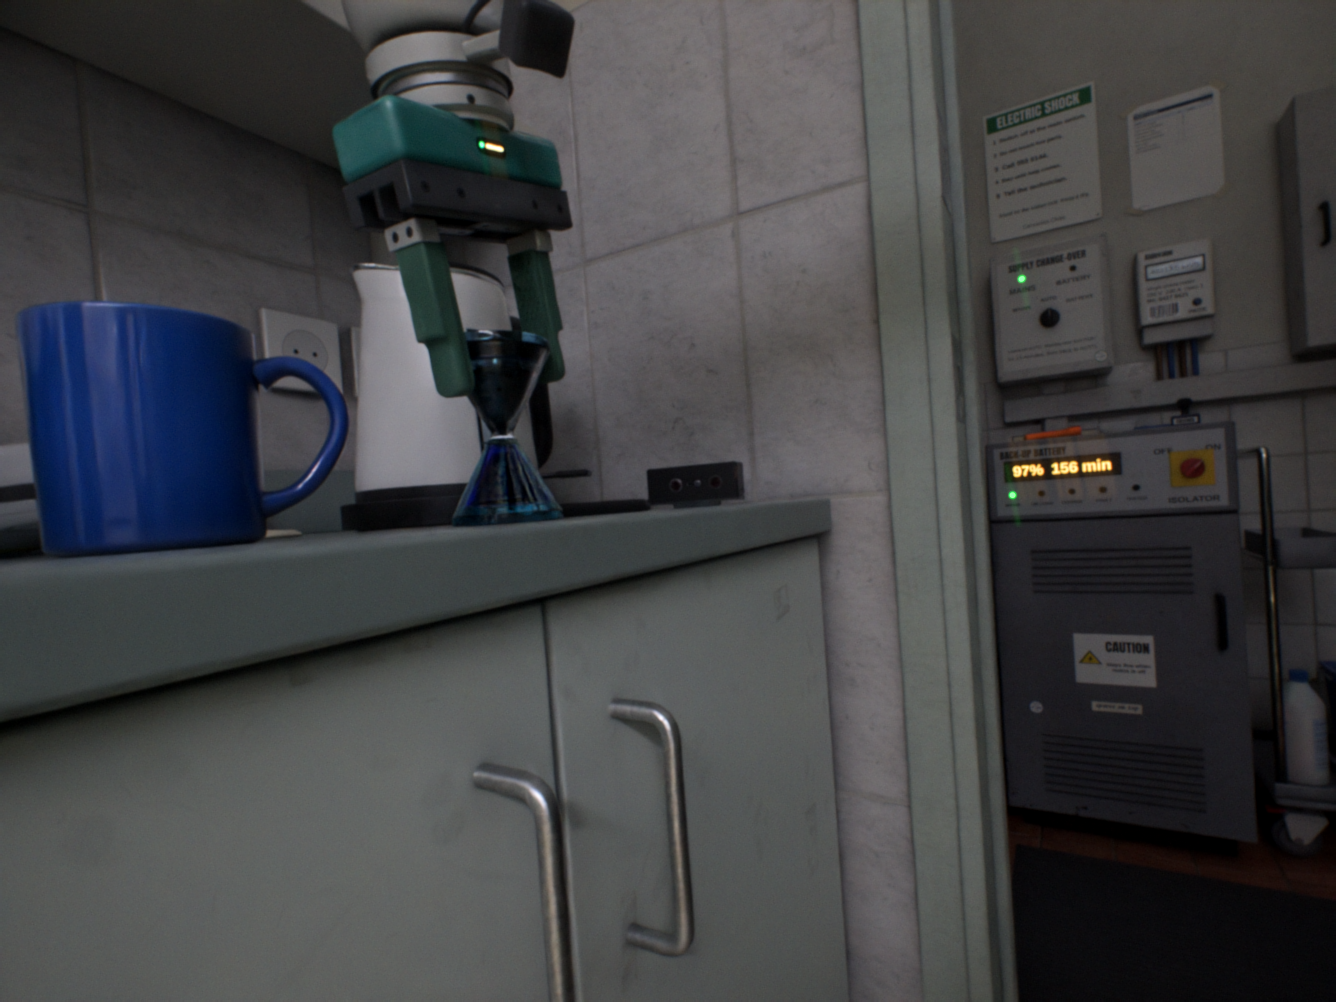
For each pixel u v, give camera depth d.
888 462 0.613
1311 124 1.605
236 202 0.685
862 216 0.625
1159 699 1.523
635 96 0.743
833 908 0.621
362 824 0.221
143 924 0.168
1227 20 1.781
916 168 0.588
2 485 0.330
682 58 0.711
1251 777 1.447
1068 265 1.880
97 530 0.247
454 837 0.253
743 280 0.690
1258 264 1.775
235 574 0.178
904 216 0.595
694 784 0.411
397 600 0.220
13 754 0.149
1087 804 1.606
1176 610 1.499
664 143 0.728
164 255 0.626
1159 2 1.852
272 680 0.198
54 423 0.246
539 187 0.360
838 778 0.665
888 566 0.630
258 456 0.294
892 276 0.603
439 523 0.508
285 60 0.594
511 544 0.266
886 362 0.609
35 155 0.550
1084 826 1.661
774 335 0.675
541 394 0.691
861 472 0.638
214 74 0.606
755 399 0.689
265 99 0.646
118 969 0.163
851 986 0.669
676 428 0.739
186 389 0.261
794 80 0.651
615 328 0.773
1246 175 1.778
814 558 0.628
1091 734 1.594
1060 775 1.630
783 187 0.662
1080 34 1.948
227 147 0.680
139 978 0.167
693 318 0.721
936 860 0.609
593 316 0.788
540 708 0.297
